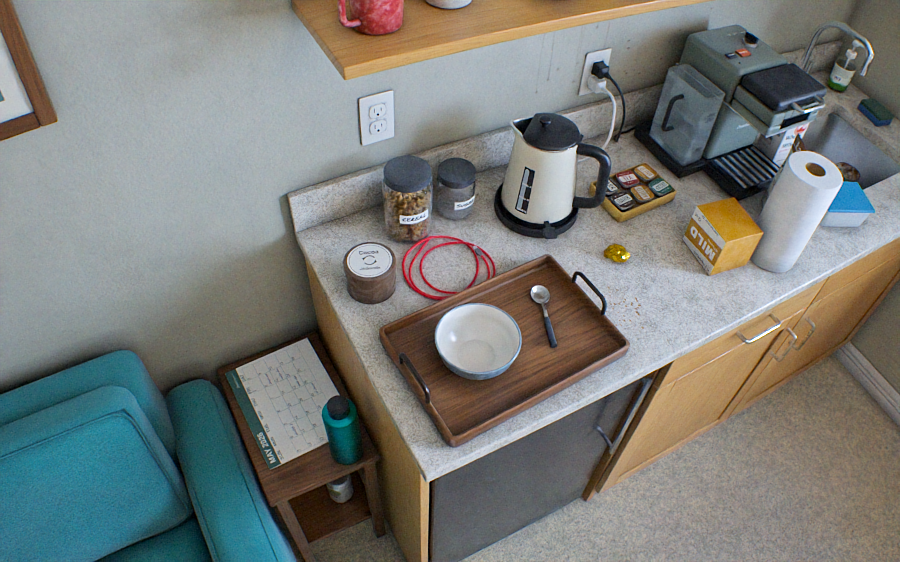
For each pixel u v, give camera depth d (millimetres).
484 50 1304
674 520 1959
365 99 1242
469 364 1188
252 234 1349
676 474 2058
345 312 1262
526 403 1126
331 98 1208
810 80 1385
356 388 1453
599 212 1479
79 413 1151
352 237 1385
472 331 1223
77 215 1095
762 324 1493
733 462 2093
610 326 1242
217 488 1331
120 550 1366
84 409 1158
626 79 1581
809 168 1268
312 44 1105
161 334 1414
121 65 952
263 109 1150
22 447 1099
